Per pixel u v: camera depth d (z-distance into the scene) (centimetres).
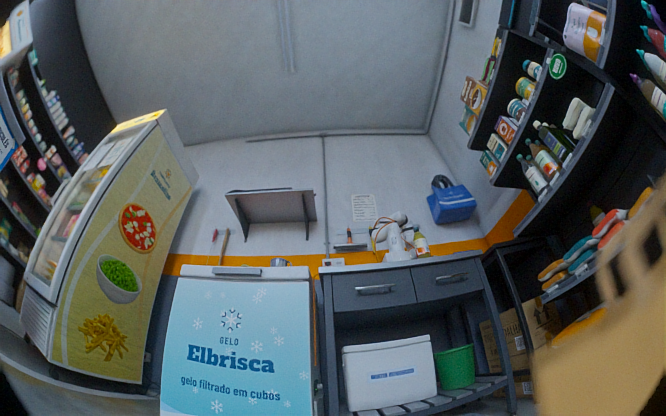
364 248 161.9
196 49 173.6
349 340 118.9
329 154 236.6
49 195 116.4
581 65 48.3
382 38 185.7
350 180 209.5
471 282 86.9
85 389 31.9
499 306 123.0
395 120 262.2
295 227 175.3
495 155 101.5
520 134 79.1
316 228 174.5
